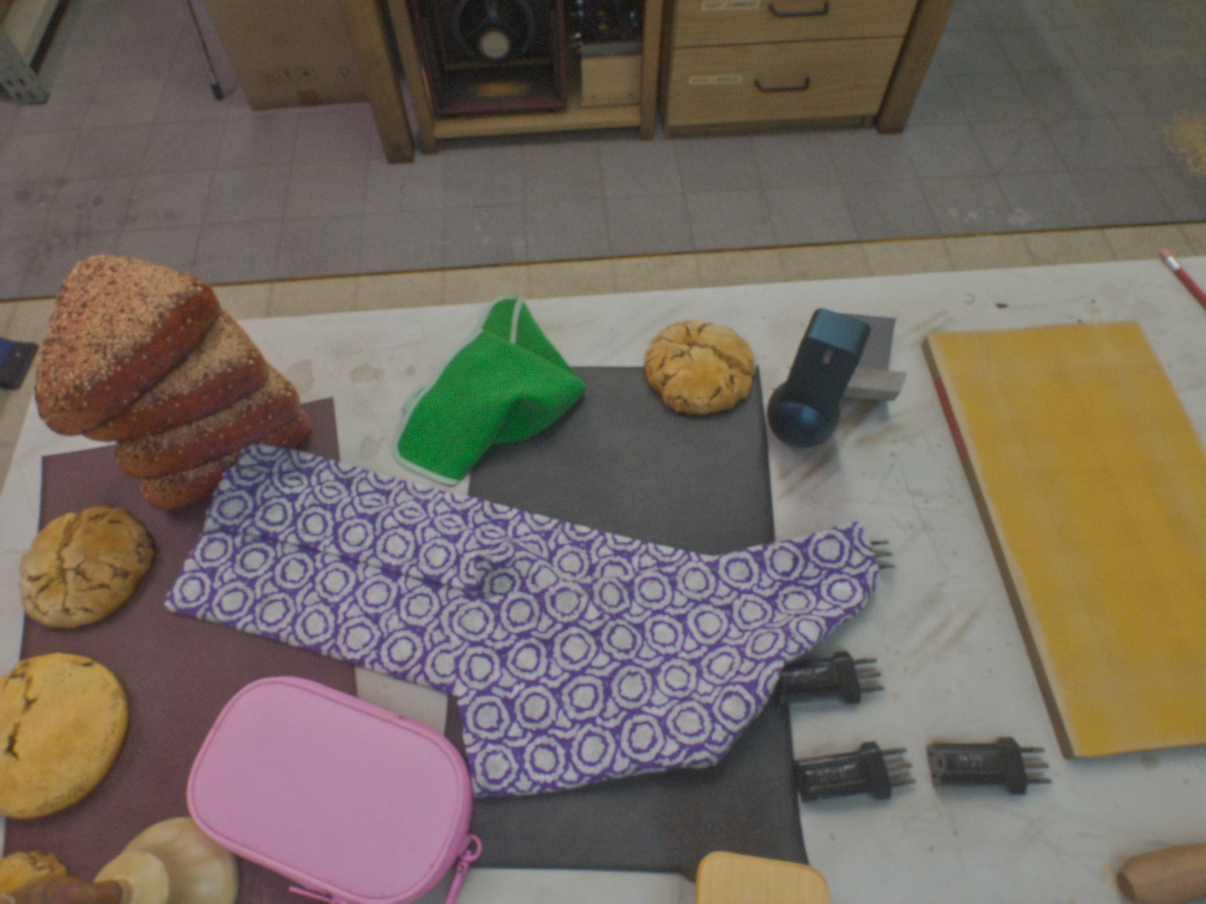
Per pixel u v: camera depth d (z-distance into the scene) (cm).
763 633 52.6
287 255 184.5
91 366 46.6
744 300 69.2
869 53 183.1
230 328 52.6
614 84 193.6
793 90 186.1
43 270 183.1
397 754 47.3
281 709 48.8
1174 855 45.5
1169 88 212.2
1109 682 51.3
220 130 206.6
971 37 223.6
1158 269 70.7
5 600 56.3
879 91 192.6
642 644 52.8
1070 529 56.7
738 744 51.0
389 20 229.7
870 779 48.4
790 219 188.7
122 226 189.8
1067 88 212.3
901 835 48.4
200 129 206.9
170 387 50.4
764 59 182.4
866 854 47.9
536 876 47.5
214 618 54.9
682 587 55.4
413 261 183.1
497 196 193.3
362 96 209.7
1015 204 190.7
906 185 194.1
